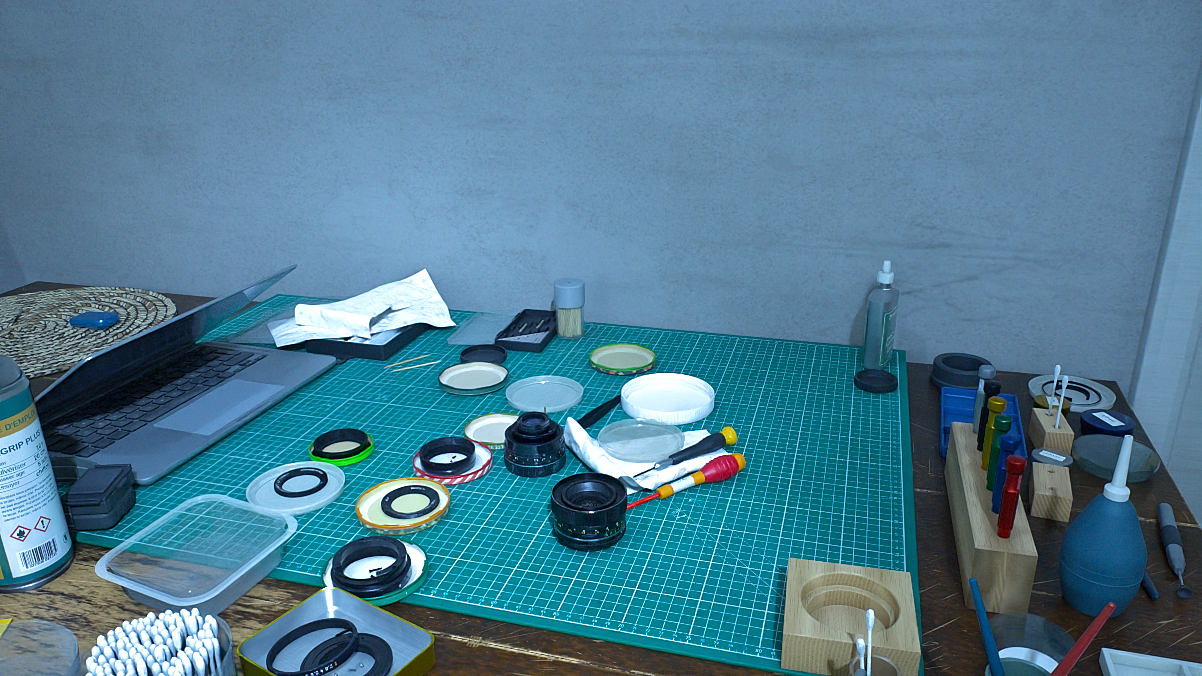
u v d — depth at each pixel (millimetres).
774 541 757
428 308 1241
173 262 1450
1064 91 1010
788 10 1061
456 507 813
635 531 773
